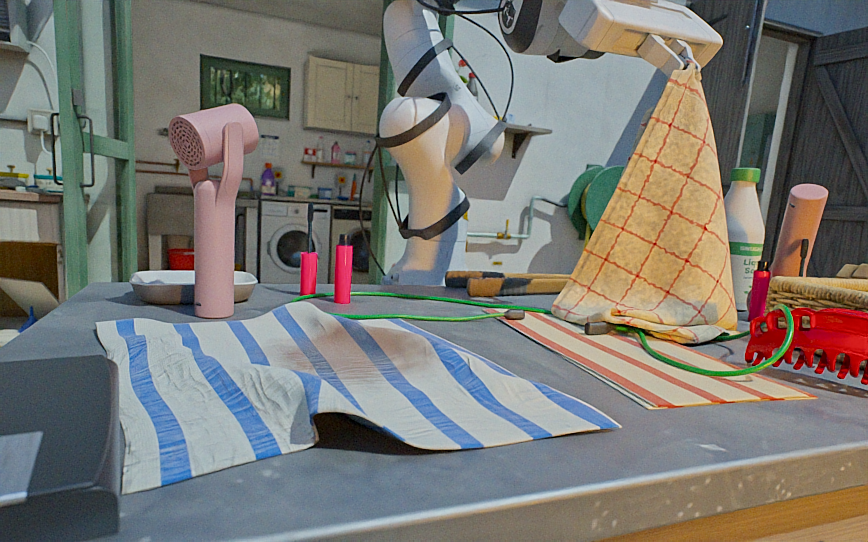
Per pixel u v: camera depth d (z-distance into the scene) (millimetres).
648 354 469
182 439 252
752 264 730
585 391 366
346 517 202
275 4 4566
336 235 4862
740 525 317
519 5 671
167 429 261
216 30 4735
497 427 292
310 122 4887
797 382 422
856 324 402
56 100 1905
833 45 3120
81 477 177
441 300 661
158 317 483
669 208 549
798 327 429
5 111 1860
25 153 1901
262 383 290
